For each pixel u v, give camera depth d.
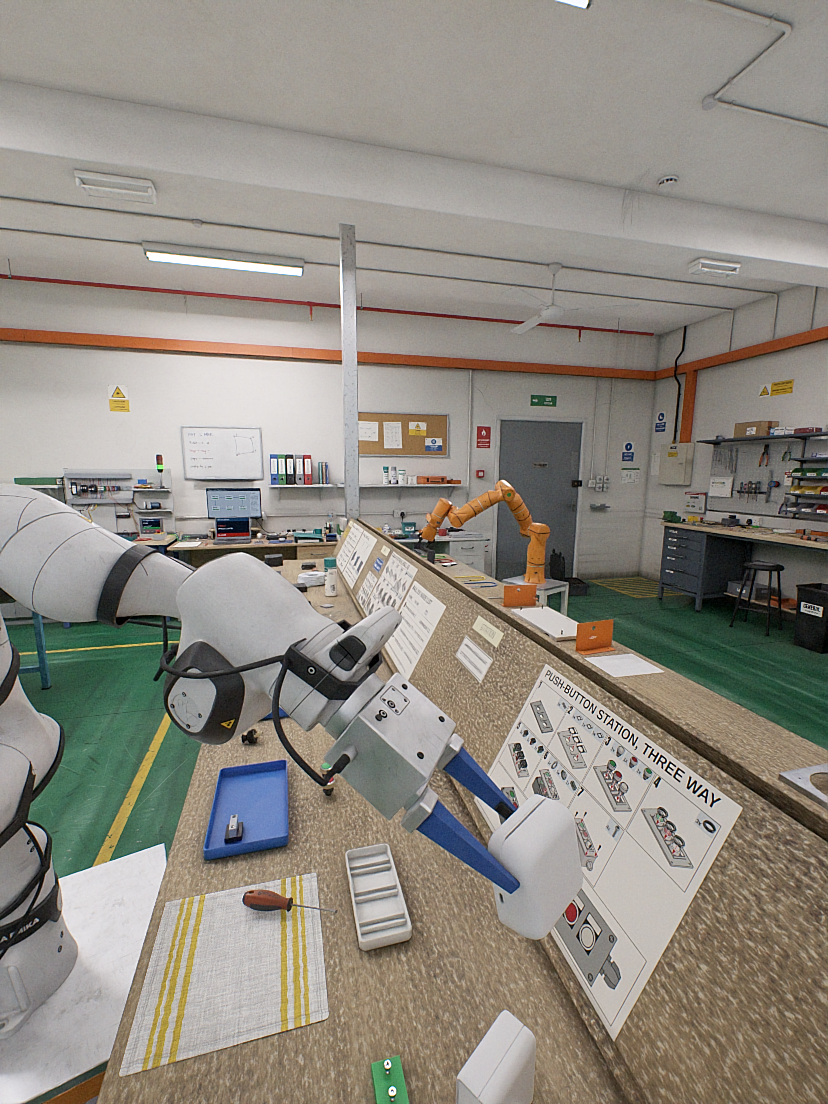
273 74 2.188
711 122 2.476
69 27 1.960
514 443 6.093
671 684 1.527
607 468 6.465
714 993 0.487
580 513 6.483
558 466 6.302
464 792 0.958
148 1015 0.594
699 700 1.421
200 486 5.251
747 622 4.801
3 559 0.493
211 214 3.391
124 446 5.004
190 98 2.332
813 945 0.439
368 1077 0.535
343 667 0.399
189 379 5.053
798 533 4.308
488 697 1.056
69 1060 0.642
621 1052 0.535
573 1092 0.523
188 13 1.898
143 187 2.521
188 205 3.277
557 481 6.335
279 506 5.496
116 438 4.974
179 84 2.248
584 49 2.051
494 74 2.183
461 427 5.882
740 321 5.240
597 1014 0.573
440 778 1.055
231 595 0.424
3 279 4.523
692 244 3.245
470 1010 0.602
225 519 4.985
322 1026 0.584
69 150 2.328
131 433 5.000
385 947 0.681
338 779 1.050
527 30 1.964
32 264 4.234
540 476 6.261
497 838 0.401
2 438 4.727
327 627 0.436
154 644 4.122
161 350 4.938
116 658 3.813
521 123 2.489
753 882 0.499
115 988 0.732
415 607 1.672
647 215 3.130
